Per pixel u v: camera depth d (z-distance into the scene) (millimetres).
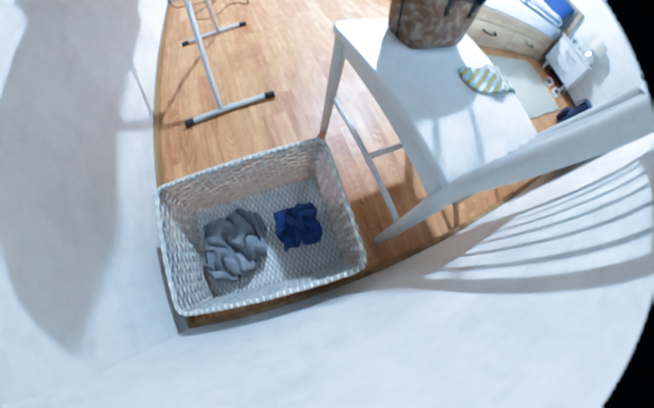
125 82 587
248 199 757
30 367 78
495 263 240
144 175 657
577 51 549
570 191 254
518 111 348
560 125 247
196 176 534
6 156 132
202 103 869
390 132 831
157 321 473
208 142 819
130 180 564
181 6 1147
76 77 322
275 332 374
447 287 265
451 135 320
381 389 120
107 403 118
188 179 532
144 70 751
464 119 330
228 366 247
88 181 372
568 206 207
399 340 187
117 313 343
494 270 221
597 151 63
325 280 472
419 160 360
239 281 691
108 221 421
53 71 231
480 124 329
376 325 254
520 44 951
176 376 222
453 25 301
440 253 504
